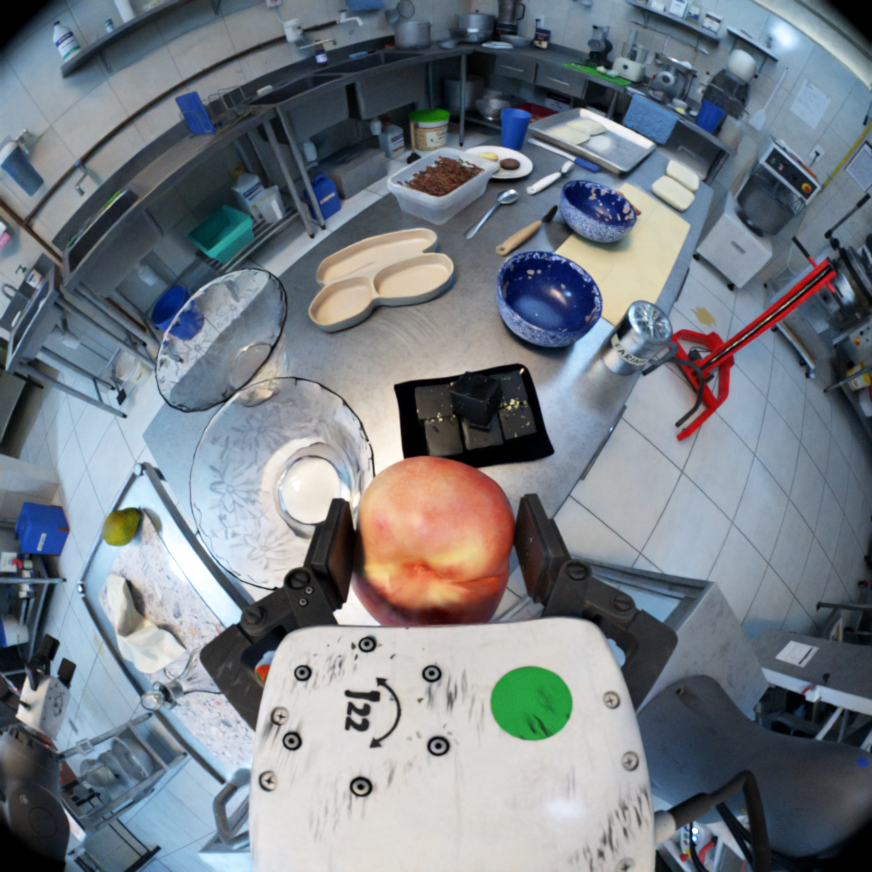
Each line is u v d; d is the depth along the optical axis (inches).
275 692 2.33
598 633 3.00
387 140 69.06
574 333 14.72
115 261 31.22
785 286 50.32
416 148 75.71
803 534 44.02
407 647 2.94
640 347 14.22
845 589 37.32
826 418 51.60
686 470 49.71
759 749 5.14
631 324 13.79
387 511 5.06
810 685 12.83
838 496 45.30
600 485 49.60
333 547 4.48
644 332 13.62
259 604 3.73
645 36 28.55
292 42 31.52
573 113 26.92
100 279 30.47
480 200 21.42
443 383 16.66
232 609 15.43
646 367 55.23
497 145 24.37
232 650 3.10
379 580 5.14
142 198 27.20
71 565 44.66
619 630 3.56
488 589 5.21
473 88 63.38
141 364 53.66
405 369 17.44
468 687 2.49
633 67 36.19
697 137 46.90
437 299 18.66
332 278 19.13
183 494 15.74
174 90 23.86
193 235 51.26
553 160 23.68
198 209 51.17
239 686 2.68
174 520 16.47
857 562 38.70
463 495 5.18
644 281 19.11
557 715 2.14
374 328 18.19
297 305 18.89
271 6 19.46
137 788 16.69
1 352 52.36
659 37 26.39
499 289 15.43
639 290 18.86
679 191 22.02
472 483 5.43
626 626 3.54
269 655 14.73
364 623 14.01
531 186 22.12
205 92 29.60
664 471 49.82
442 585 5.04
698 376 49.75
